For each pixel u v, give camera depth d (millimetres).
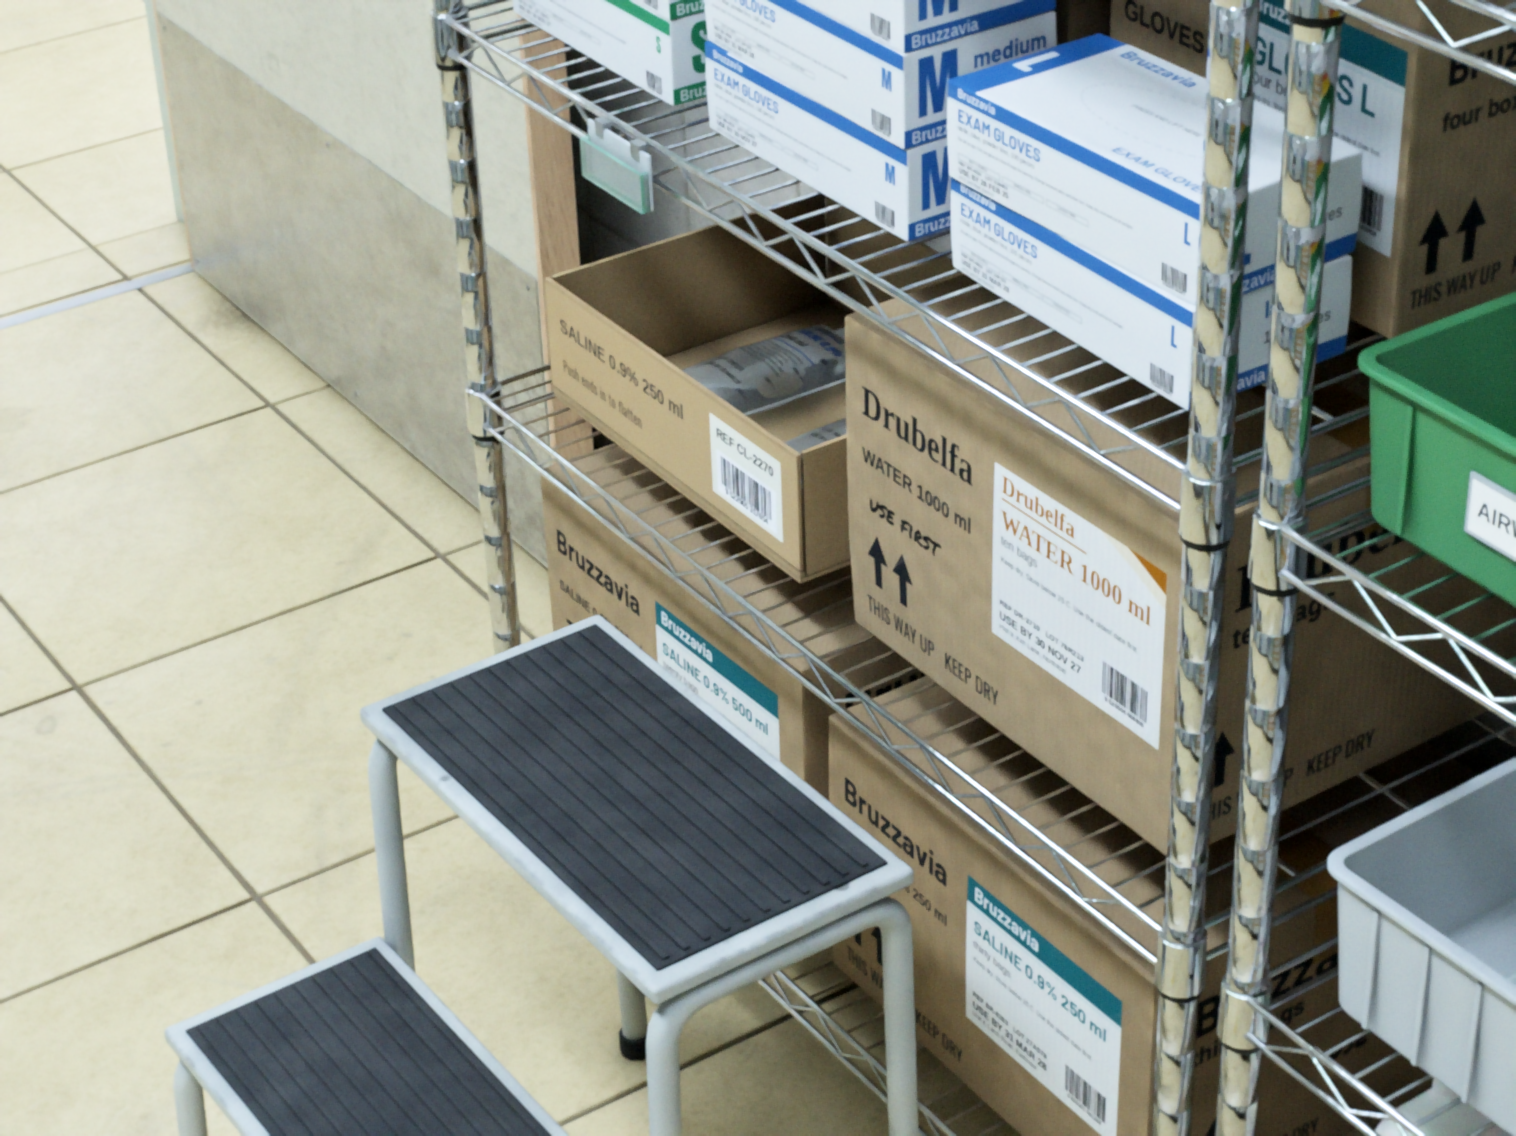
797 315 2538
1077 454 1831
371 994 2206
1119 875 2025
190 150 3631
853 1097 2427
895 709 2200
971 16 1853
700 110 2905
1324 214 1503
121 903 2677
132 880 2706
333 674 2982
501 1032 2510
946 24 1845
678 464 2284
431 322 3171
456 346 3135
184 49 3536
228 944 2622
